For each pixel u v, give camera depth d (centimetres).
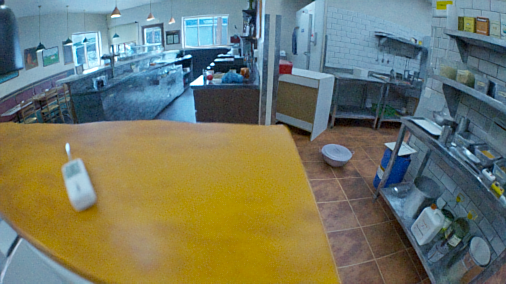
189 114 351.7
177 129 33.8
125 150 26.7
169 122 36.5
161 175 22.2
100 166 22.4
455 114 104.7
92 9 409.1
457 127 95.7
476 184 51.1
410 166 164.6
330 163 205.9
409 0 254.7
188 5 550.0
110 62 224.4
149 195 18.9
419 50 286.5
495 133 61.4
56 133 30.5
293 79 256.8
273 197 19.7
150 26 574.3
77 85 183.2
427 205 99.7
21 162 19.2
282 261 13.1
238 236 15.3
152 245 13.5
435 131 99.0
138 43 598.1
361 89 344.9
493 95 56.8
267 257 13.4
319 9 317.7
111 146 27.4
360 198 165.3
